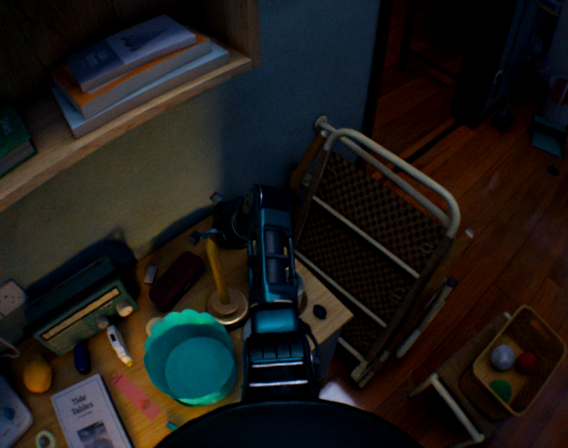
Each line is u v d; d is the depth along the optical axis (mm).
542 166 2084
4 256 711
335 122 1239
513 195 1949
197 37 548
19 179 450
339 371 1458
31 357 801
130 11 581
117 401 809
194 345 892
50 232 770
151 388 832
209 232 774
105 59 502
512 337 1195
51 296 805
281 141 1123
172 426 769
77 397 782
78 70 491
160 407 807
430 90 2482
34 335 751
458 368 1161
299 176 1156
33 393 802
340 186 1147
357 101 1244
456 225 919
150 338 788
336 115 1218
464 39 2951
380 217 1084
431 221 982
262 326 545
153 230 1001
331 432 104
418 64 2674
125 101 502
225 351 884
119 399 812
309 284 986
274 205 646
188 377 847
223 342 885
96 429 741
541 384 955
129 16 587
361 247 1161
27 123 520
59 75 514
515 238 1788
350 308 1272
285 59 921
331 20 926
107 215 861
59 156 471
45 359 825
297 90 1025
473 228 1828
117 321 928
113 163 785
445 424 1307
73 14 515
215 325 835
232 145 1000
